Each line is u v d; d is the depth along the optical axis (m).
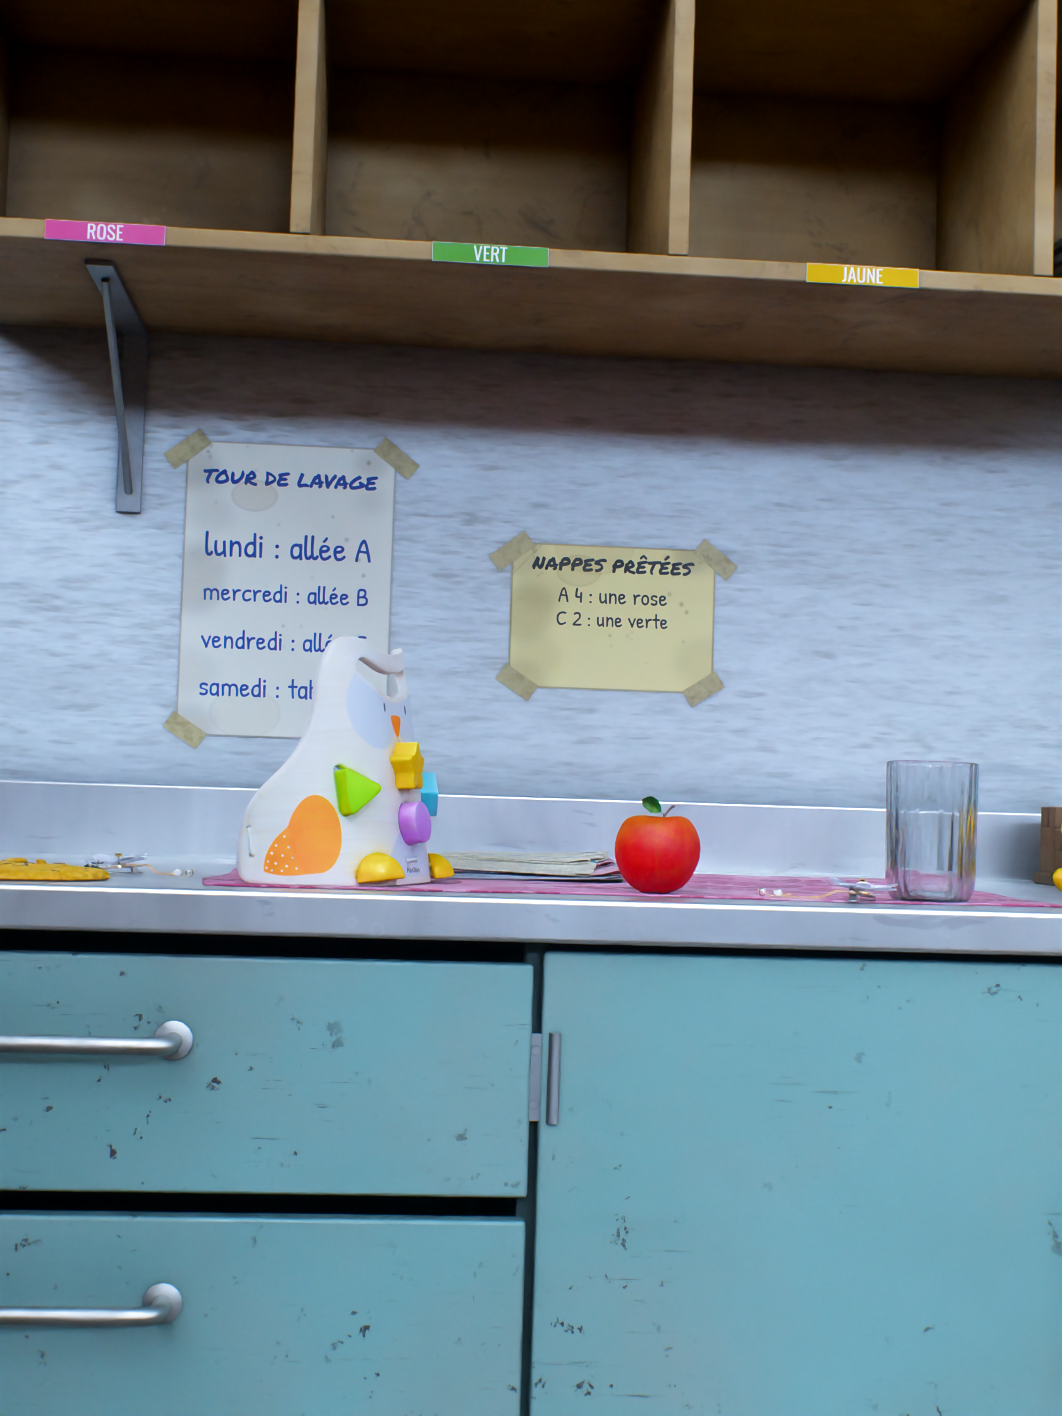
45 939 1.704
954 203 1.833
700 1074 1.224
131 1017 1.194
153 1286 1.184
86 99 1.825
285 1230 1.195
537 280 1.598
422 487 1.843
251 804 1.256
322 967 1.206
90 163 1.822
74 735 1.800
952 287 1.590
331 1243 1.197
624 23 1.714
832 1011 1.234
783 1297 1.221
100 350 1.823
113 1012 1.193
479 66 1.825
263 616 1.821
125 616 1.811
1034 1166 1.240
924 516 1.885
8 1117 1.184
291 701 1.819
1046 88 1.608
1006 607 1.888
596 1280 1.211
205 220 1.829
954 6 1.656
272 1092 1.199
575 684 1.844
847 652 1.871
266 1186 1.196
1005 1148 1.239
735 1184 1.222
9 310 1.755
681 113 1.578
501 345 1.829
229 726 1.813
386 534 1.836
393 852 1.291
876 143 1.892
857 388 1.887
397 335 1.803
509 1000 1.216
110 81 1.828
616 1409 1.207
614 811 1.808
